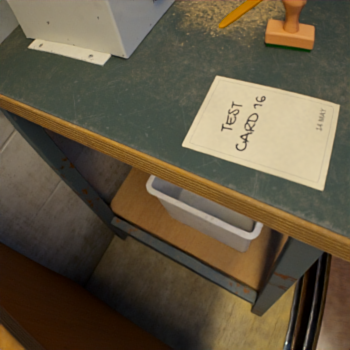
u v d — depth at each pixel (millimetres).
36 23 430
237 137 304
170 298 1053
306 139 289
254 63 354
